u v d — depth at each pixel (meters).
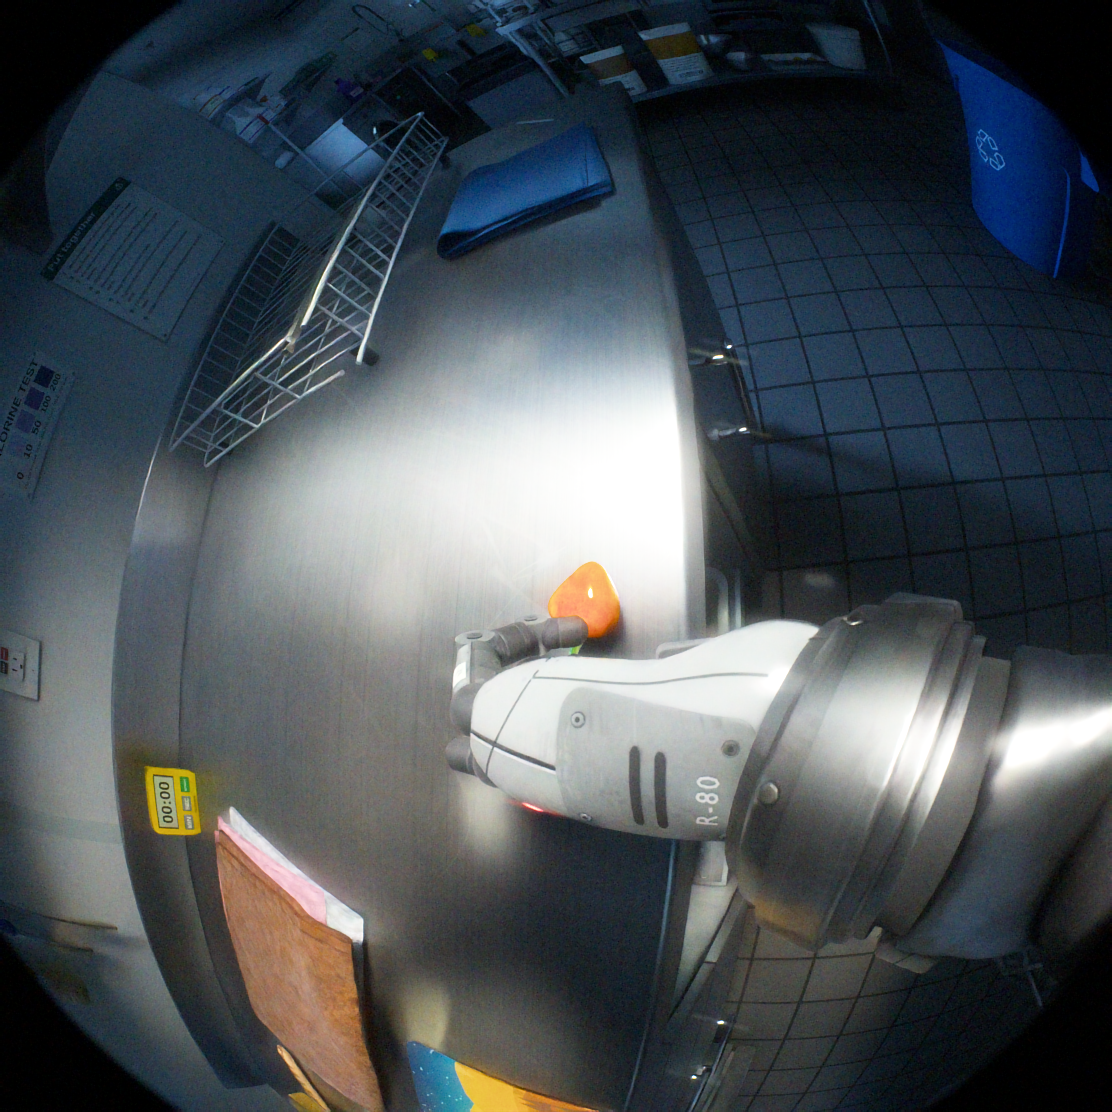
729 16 1.653
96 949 0.179
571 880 0.187
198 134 0.373
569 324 0.272
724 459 0.499
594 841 0.188
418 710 0.253
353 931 0.226
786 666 0.075
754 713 0.075
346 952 0.210
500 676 0.114
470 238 0.345
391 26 1.843
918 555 0.836
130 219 0.330
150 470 0.434
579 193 0.304
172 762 0.413
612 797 0.088
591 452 0.241
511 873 0.201
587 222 0.295
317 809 0.277
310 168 2.093
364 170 2.218
